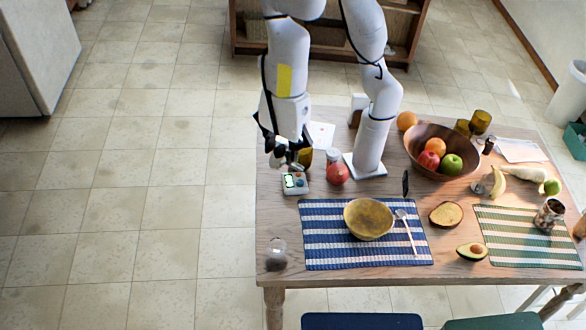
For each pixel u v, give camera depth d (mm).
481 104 3081
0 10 1547
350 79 2851
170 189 2065
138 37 2616
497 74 3395
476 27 3797
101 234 1857
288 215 1210
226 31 2849
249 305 1873
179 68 2536
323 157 1353
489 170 1519
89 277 1748
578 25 3102
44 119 2099
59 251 1767
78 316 1658
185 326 1758
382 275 1187
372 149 1259
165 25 2744
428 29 3527
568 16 3197
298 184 1226
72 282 1717
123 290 1761
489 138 1493
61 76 2145
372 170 1346
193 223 2002
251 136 2365
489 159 1552
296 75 667
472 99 3086
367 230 1236
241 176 2205
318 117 1446
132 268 1818
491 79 3323
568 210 1527
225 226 2035
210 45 2724
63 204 1881
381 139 1233
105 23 2625
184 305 1800
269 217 1192
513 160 1571
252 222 2082
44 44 1929
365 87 1106
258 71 2681
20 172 1906
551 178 1499
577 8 3081
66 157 2013
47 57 1972
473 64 3381
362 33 892
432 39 3442
